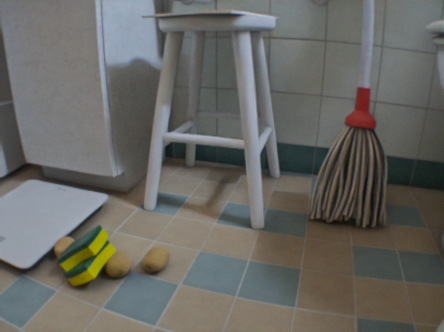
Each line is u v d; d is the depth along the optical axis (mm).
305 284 527
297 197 811
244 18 562
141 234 666
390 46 725
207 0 756
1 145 870
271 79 859
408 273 530
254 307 484
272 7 777
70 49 650
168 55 638
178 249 622
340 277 538
